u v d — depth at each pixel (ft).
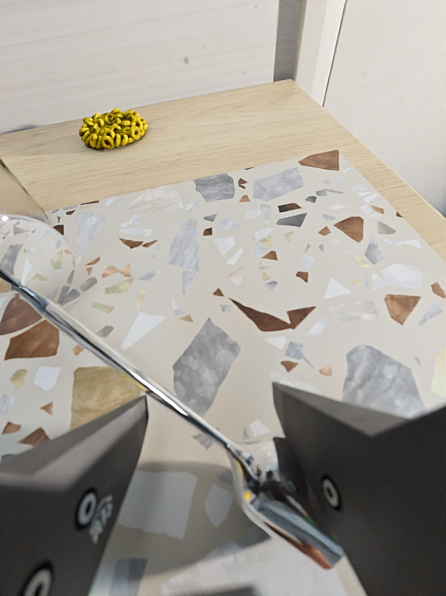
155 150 0.797
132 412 0.271
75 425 0.379
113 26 0.822
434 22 1.024
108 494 0.217
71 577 0.168
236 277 0.505
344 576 0.276
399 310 0.442
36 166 0.800
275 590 0.274
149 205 0.647
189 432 0.364
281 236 0.556
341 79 1.121
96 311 0.486
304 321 0.443
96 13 0.790
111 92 0.962
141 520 0.314
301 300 0.466
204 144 0.795
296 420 0.261
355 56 1.060
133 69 0.923
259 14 0.882
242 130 0.826
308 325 0.439
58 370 0.428
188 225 0.596
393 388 0.375
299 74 1.024
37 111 0.954
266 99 0.939
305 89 1.075
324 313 0.449
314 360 0.406
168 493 0.327
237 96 0.972
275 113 0.874
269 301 0.470
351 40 1.011
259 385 0.391
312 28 0.914
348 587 0.271
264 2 0.860
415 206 0.580
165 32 0.863
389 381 0.381
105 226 0.616
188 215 0.616
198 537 0.302
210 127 0.852
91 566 0.188
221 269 0.519
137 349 0.438
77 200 0.686
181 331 0.450
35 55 0.832
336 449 0.196
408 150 1.527
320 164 0.690
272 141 0.776
